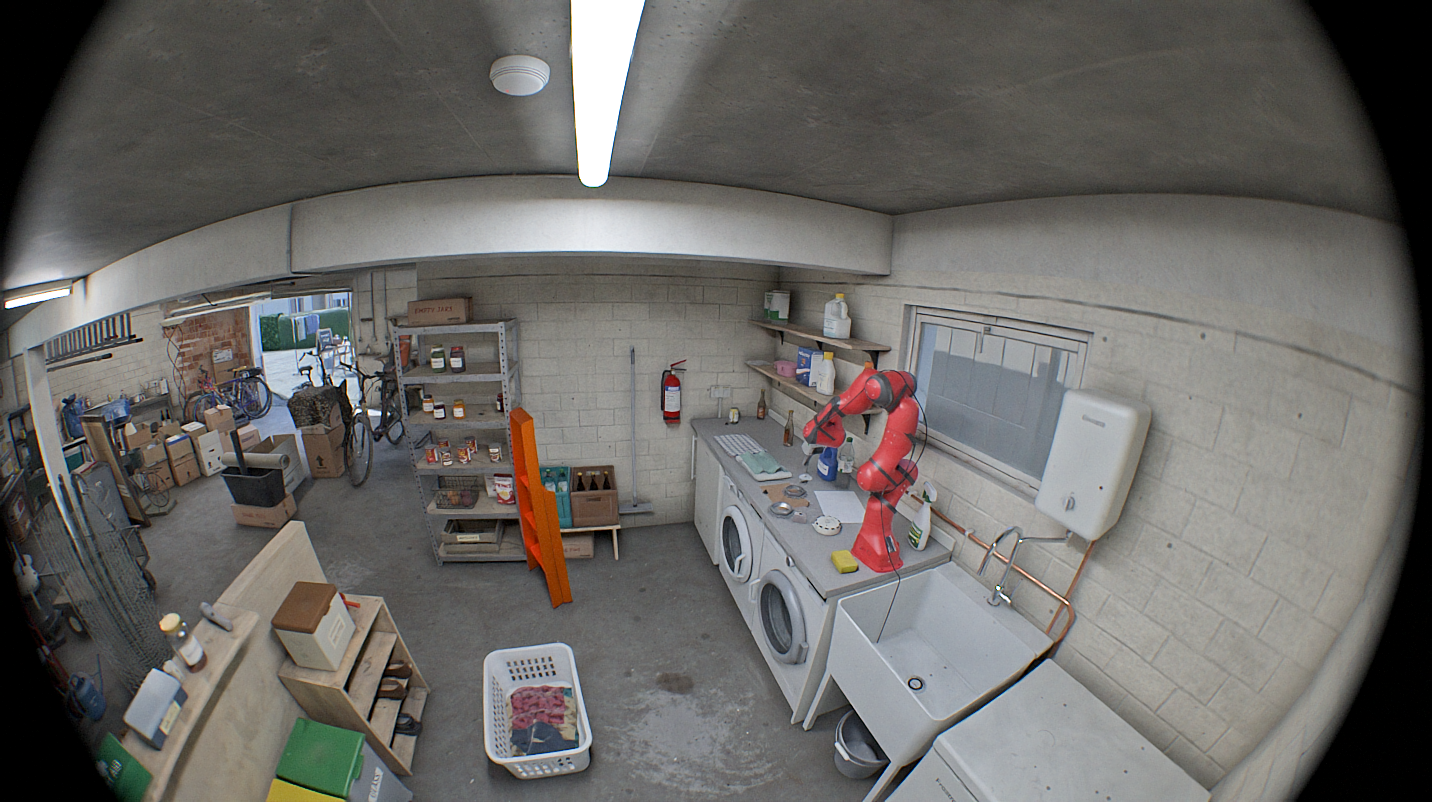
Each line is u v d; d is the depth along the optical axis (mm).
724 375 2980
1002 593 1092
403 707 1209
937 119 669
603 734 1376
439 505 2334
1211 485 492
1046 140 599
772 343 3021
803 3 387
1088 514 736
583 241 1380
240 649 557
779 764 1260
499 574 2361
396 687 1093
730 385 3013
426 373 2103
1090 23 228
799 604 1509
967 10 315
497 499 2514
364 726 812
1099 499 710
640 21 447
